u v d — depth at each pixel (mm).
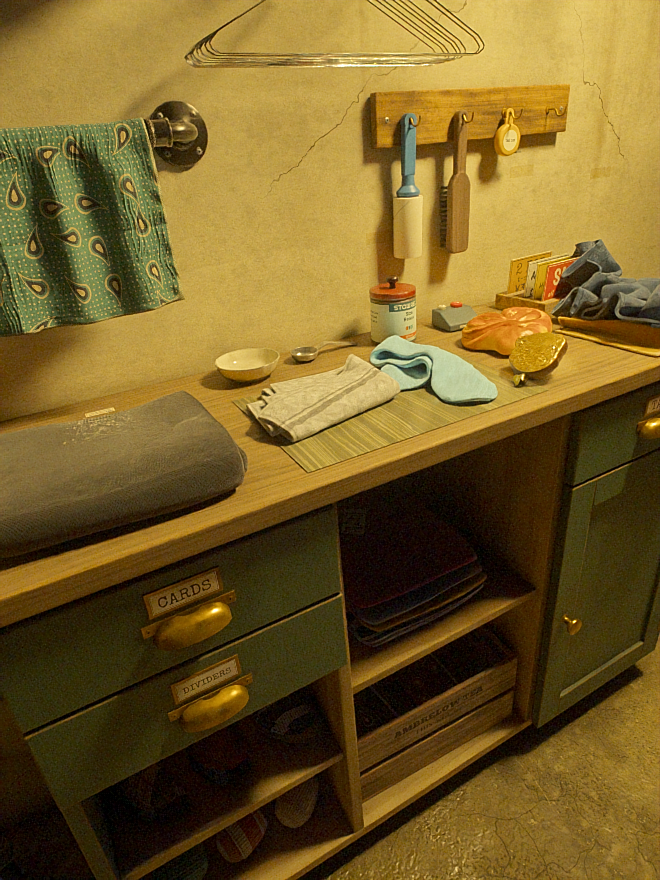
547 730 1193
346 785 916
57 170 653
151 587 554
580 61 1077
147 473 555
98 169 675
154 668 593
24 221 662
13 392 814
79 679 554
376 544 975
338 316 1029
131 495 536
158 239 735
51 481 549
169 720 631
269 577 624
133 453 585
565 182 1173
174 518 561
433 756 1052
